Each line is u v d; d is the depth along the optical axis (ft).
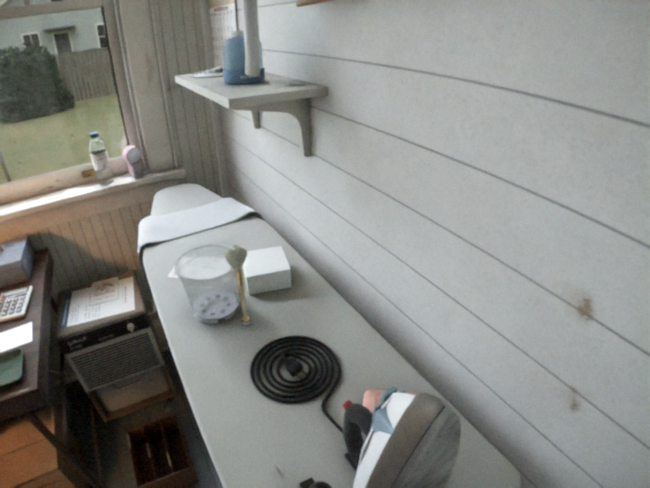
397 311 2.559
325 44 2.411
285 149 3.417
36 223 4.299
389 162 2.207
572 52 1.133
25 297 3.463
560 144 1.282
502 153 1.524
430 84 1.757
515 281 1.639
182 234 3.557
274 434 1.834
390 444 1.163
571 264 1.368
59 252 4.659
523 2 1.222
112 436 4.698
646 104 0.981
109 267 5.131
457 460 1.671
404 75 1.889
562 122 1.249
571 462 1.540
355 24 2.091
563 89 1.207
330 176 2.852
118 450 4.525
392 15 1.821
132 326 4.194
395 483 1.107
